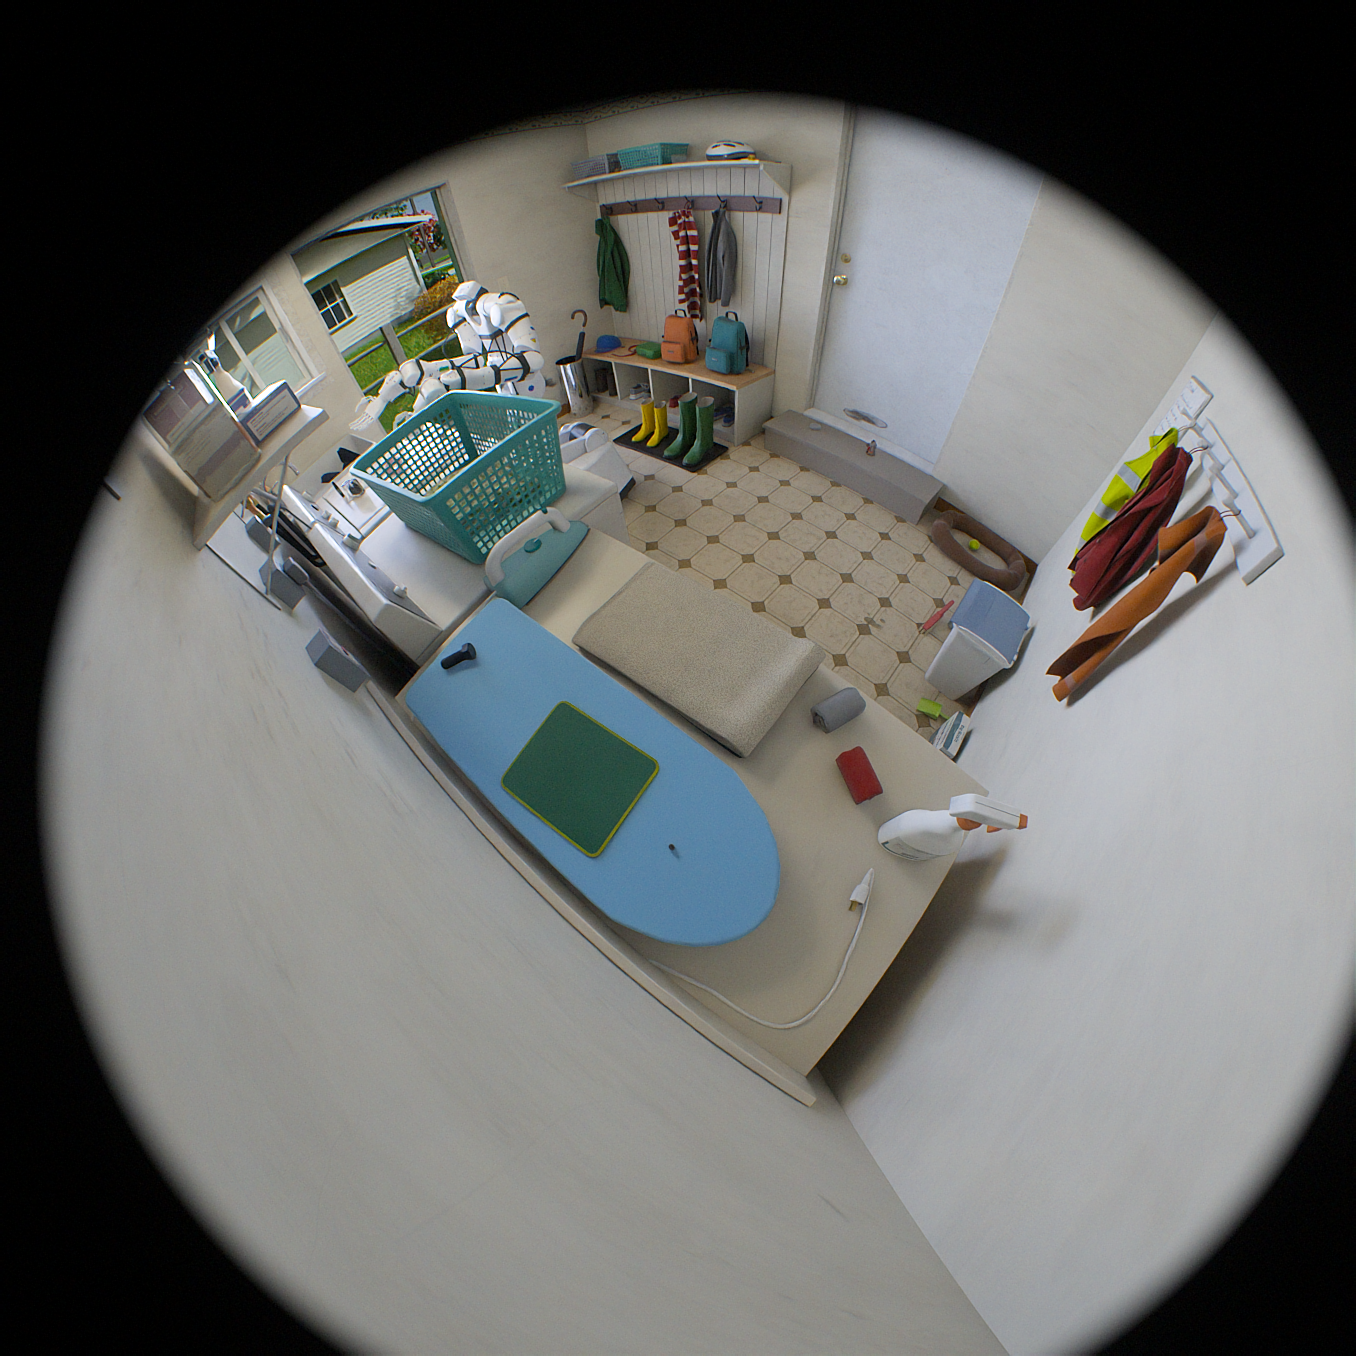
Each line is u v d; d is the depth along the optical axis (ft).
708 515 6.874
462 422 2.909
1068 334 2.675
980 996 1.696
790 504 6.980
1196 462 1.517
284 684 1.124
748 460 7.400
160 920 0.227
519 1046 0.777
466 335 3.294
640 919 1.929
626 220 3.941
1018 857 2.210
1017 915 1.859
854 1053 2.365
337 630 2.797
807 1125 1.428
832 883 2.240
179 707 0.467
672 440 7.639
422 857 1.209
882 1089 1.810
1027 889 1.917
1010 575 6.109
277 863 0.555
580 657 2.316
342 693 1.745
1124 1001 0.901
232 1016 0.260
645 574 2.673
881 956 2.124
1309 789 0.476
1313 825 0.433
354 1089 0.355
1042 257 1.871
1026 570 6.685
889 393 5.774
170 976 0.200
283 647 1.341
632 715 2.209
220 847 0.424
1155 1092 0.573
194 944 0.267
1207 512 1.043
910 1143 1.314
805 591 6.362
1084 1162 0.613
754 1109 1.301
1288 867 0.490
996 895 2.189
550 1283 0.276
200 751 0.488
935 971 2.257
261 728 0.795
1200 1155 0.318
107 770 0.213
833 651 6.048
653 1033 1.414
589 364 7.371
